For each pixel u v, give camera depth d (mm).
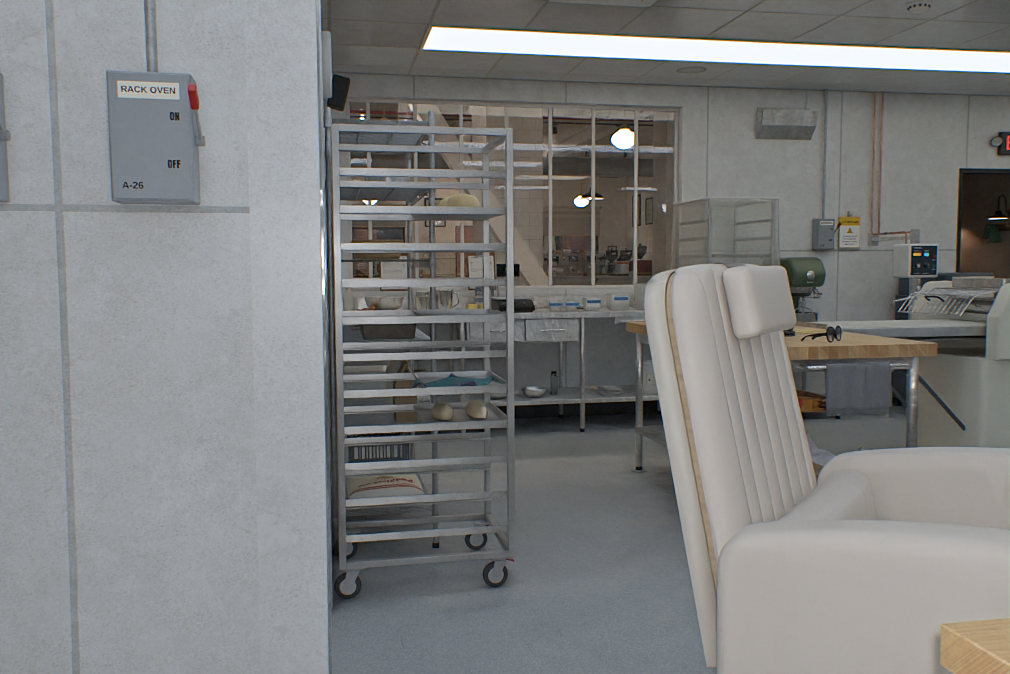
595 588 3386
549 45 5903
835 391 3635
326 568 2010
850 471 1913
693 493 1560
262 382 1953
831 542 1331
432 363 3825
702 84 7245
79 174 1851
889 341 3866
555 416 7245
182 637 1957
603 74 6840
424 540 3989
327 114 3663
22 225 1836
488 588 3391
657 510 4461
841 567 1321
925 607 1262
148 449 1915
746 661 1410
